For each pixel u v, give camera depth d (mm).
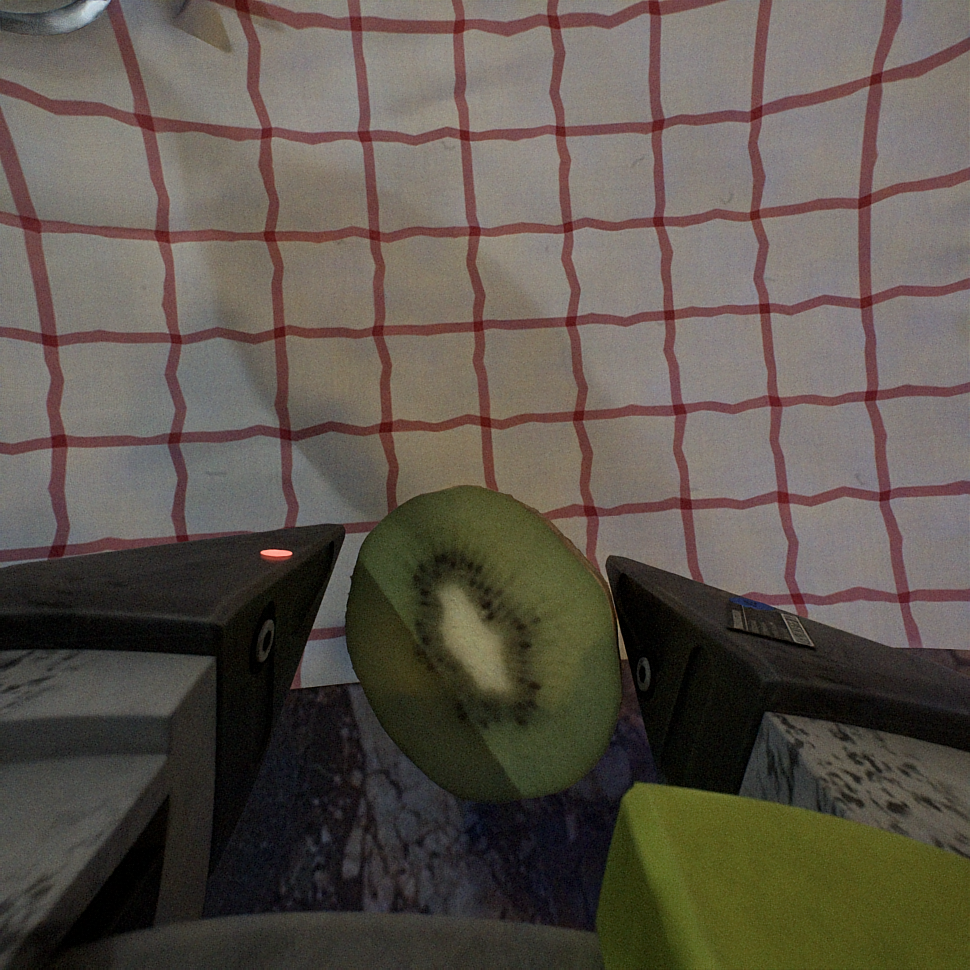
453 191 143
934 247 148
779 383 144
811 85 150
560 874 133
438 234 142
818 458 143
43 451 133
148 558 72
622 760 135
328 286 140
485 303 142
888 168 149
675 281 145
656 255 145
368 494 136
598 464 140
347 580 134
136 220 138
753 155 148
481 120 145
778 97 150
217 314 138
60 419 134
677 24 150
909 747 58
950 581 142
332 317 139
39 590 57
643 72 149
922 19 152
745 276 146
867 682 60
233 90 142
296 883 129
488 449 139
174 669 53
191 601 57
